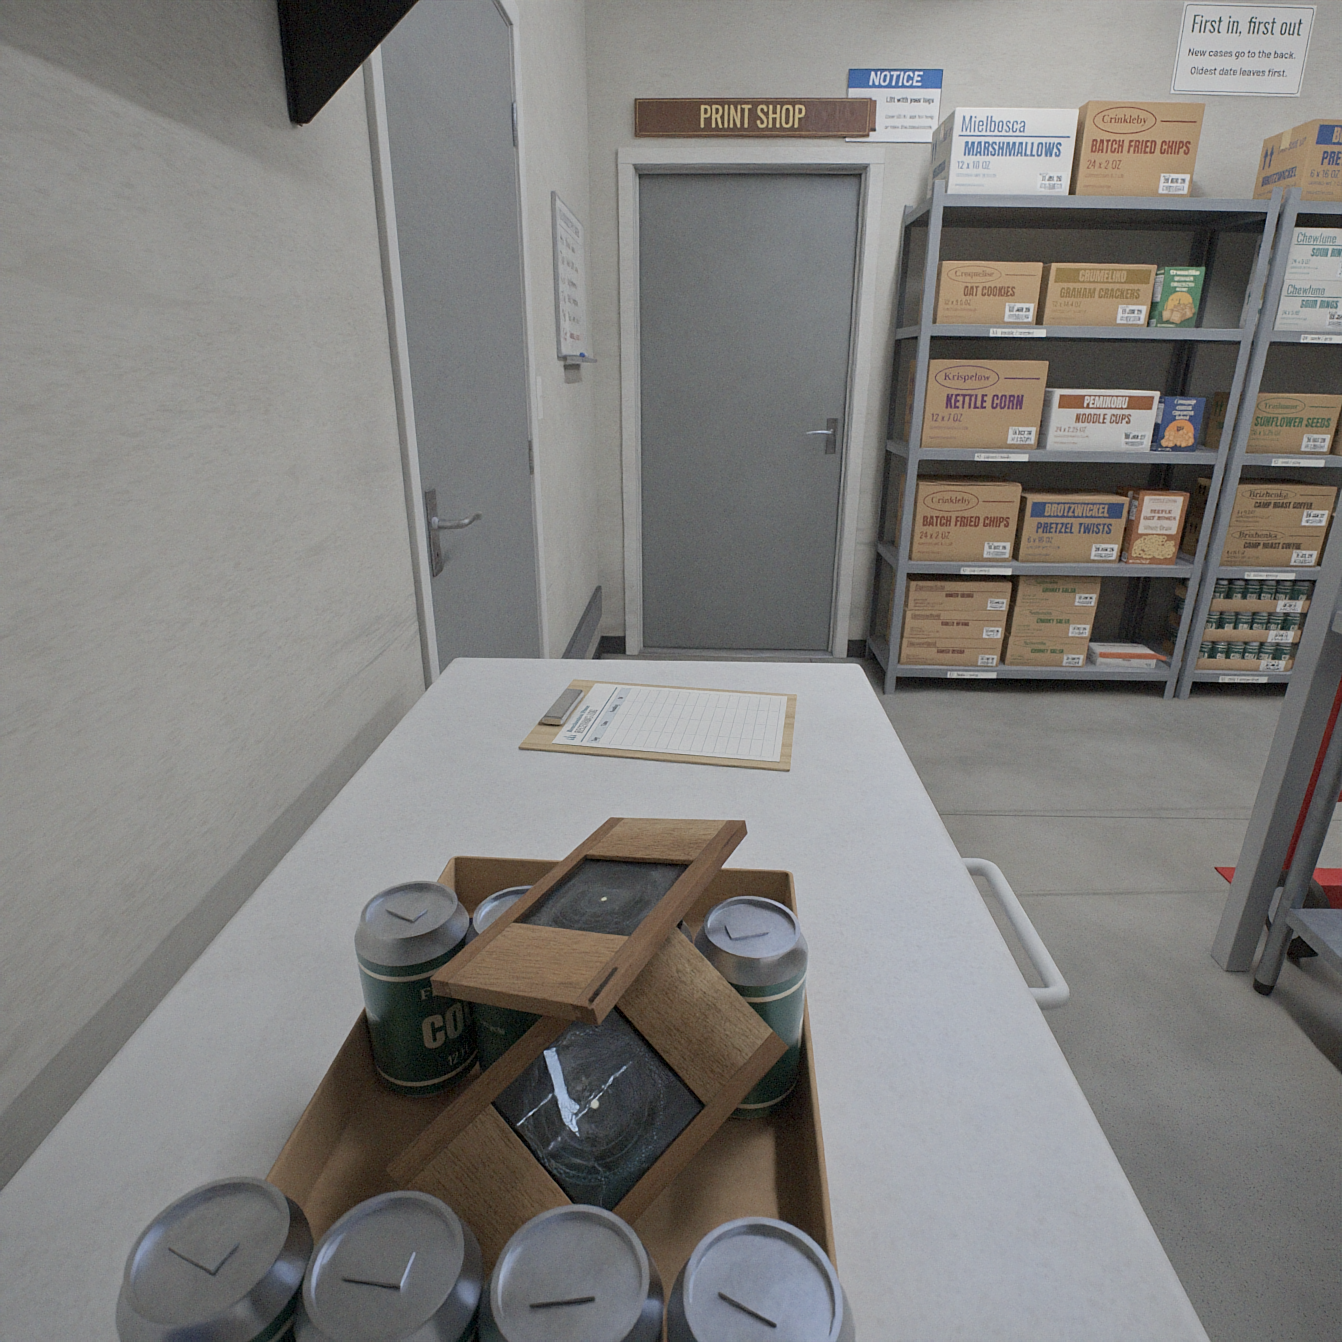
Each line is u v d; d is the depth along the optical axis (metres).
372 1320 0.268
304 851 0.756
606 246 3.274
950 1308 0.384
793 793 0.866
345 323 1.051
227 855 0.805
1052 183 2.769
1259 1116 1.457
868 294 3.290
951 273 2.869
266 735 0.877
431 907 0.482
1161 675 3.331
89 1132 0.471
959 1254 0.409
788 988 0.444
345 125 1.032
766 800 0.851
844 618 3.767
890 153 3.122
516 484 2.057
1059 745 2.943
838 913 0.674
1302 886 1.646
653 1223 0.421
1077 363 3.360
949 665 3.381
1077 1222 0.424
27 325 0.548
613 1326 0.268
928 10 2.955
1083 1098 0.502
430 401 1.395
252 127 0.819
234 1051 0.531
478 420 1.697
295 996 0.580
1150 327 2.879
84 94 0.591
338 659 1.052
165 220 0.690
